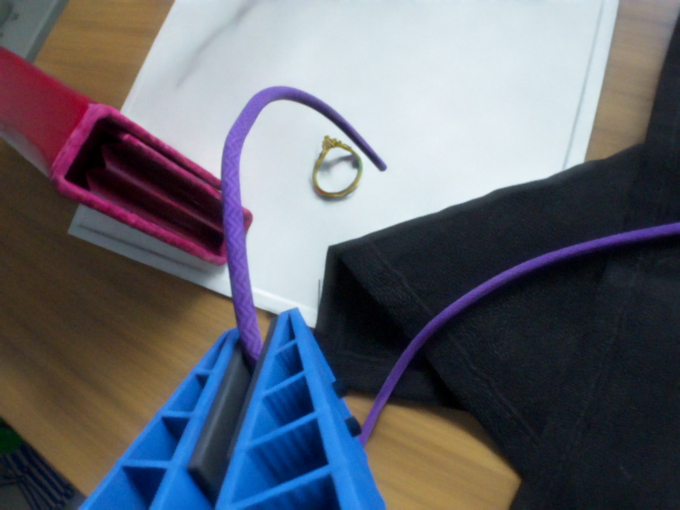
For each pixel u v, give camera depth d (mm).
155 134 260
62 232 272
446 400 171
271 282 210
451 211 178
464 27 207
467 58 203
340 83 223
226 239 87
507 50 197
